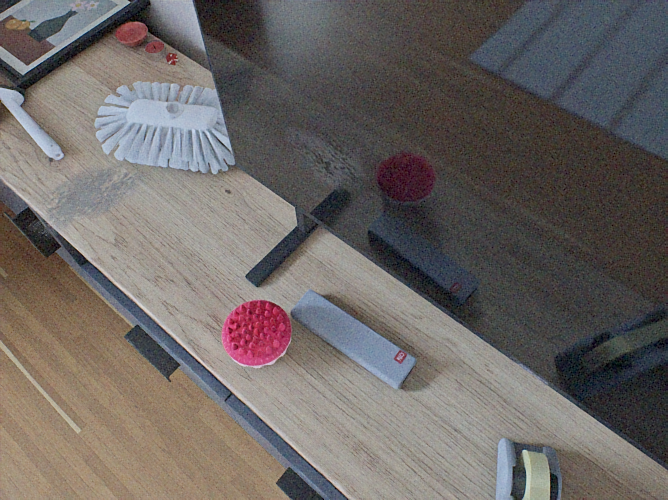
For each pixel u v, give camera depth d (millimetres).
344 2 432
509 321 586
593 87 338
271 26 517
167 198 859
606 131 353
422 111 456
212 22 582
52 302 1378
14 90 964
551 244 460
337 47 474
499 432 662
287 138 643
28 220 968
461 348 719
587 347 524
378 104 489
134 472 1162
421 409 678
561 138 380
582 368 553
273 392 693
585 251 439
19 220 954
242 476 1153
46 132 938
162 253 805
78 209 850
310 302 737
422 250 608
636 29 298
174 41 1145
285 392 693
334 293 765
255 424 918
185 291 771
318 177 657
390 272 701
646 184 359
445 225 546
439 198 522
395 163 532
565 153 386
